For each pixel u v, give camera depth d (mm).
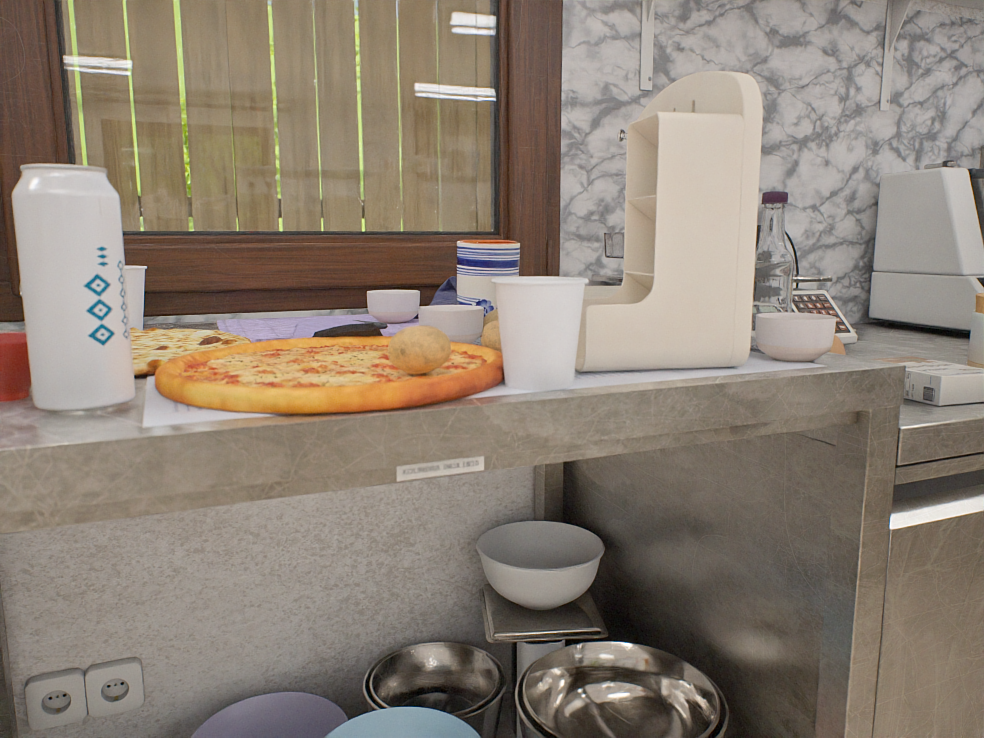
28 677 1159
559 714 1075
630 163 738
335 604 1335
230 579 1256
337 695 1362
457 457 570
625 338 684
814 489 882
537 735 925
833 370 714
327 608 1330
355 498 1320
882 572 777
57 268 517
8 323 1077
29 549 1133
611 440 622
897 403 747
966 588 861
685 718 1048
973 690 895
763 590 971
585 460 1371
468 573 1429
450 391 577
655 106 861
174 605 1227
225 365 694
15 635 1143
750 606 996
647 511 1200
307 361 713
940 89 1712
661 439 661
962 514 838
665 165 664
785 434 918
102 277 533
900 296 1598
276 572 1285
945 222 1481
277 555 1281
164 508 509
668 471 1142
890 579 808
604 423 616
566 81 1354
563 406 599
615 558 1299
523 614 1257
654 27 1407
